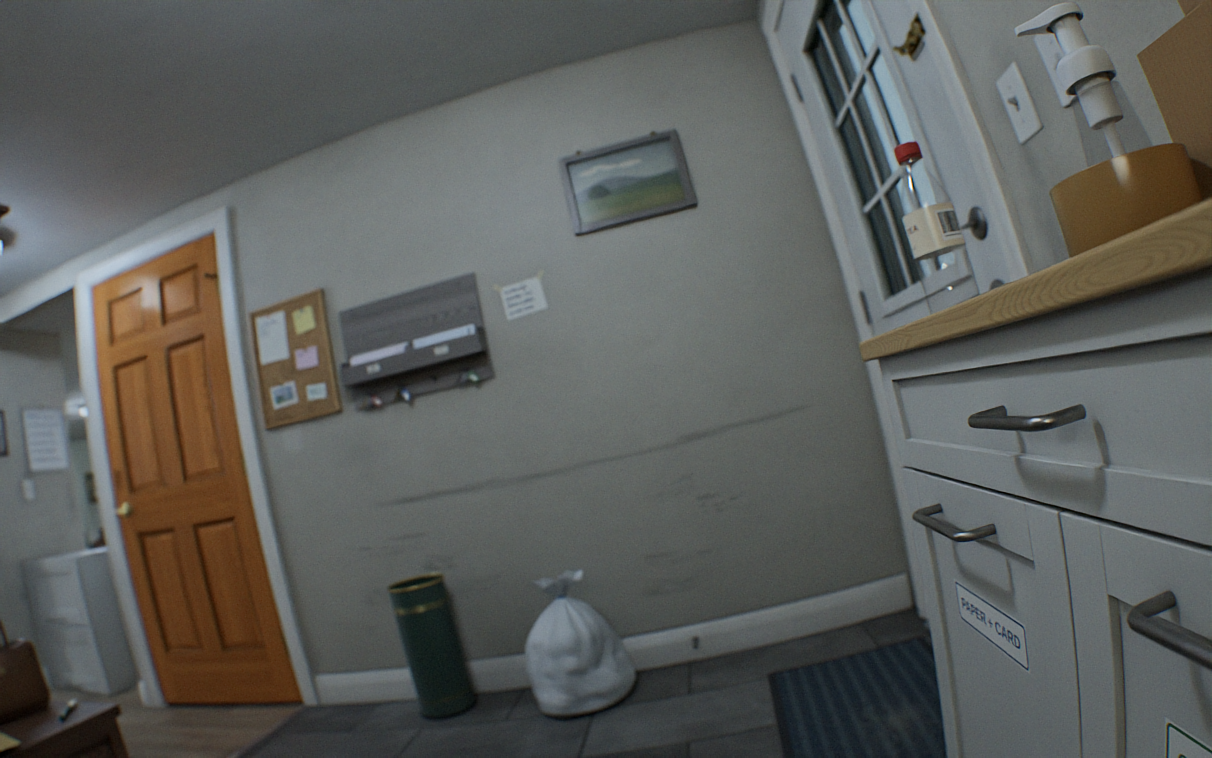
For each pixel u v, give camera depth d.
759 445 2.122
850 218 1.865
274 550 2.306
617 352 2.206
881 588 2.019
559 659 1.828
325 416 2.333
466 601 2.211
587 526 2.176
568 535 2.182
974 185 1.062
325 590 2.286
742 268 2.172
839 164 1.791
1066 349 0.344
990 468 0.490
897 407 0.716
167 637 2.390
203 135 2.059
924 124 1.191
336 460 2.315
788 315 2.140
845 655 1.780
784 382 2.126
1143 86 0.564
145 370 2.486
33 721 0.957
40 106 1.527
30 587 2.766
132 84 1.635
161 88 1.713
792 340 2.133
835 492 2.077
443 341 2.202
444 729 1.878
